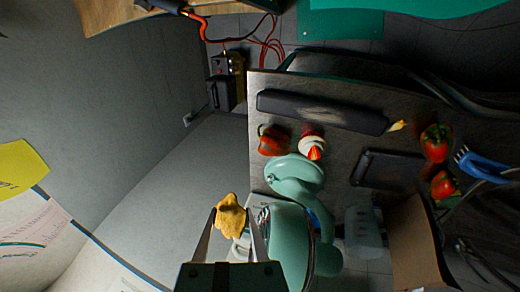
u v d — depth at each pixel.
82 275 0.432
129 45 0.625
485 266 0.389
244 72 1.229
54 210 0.412
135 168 0.813
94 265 0.484
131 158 0.779
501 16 0.526
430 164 0.338
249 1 0.443
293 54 0.803
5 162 0.288
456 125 0.255
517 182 0.474
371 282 0.473
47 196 0.386
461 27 0.564
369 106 0.314
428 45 0.701
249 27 1.011
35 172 0.343
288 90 0.350
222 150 1.073
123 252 0.555
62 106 0.419
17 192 0.309
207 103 1.385
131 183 0.801
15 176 0.303
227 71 0.949
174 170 0.927
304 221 0.289
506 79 0.623
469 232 0.440
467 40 0.582
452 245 0.478
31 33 0.289
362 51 0.897
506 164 0.228
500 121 0.212
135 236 0.615
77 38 0.391
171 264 0.544
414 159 0.333
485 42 0.569
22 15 0.280
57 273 0.402
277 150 0.383
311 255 0.247
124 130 0.713
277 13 0.800
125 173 0.756
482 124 0.222
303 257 0.244
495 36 0.555
